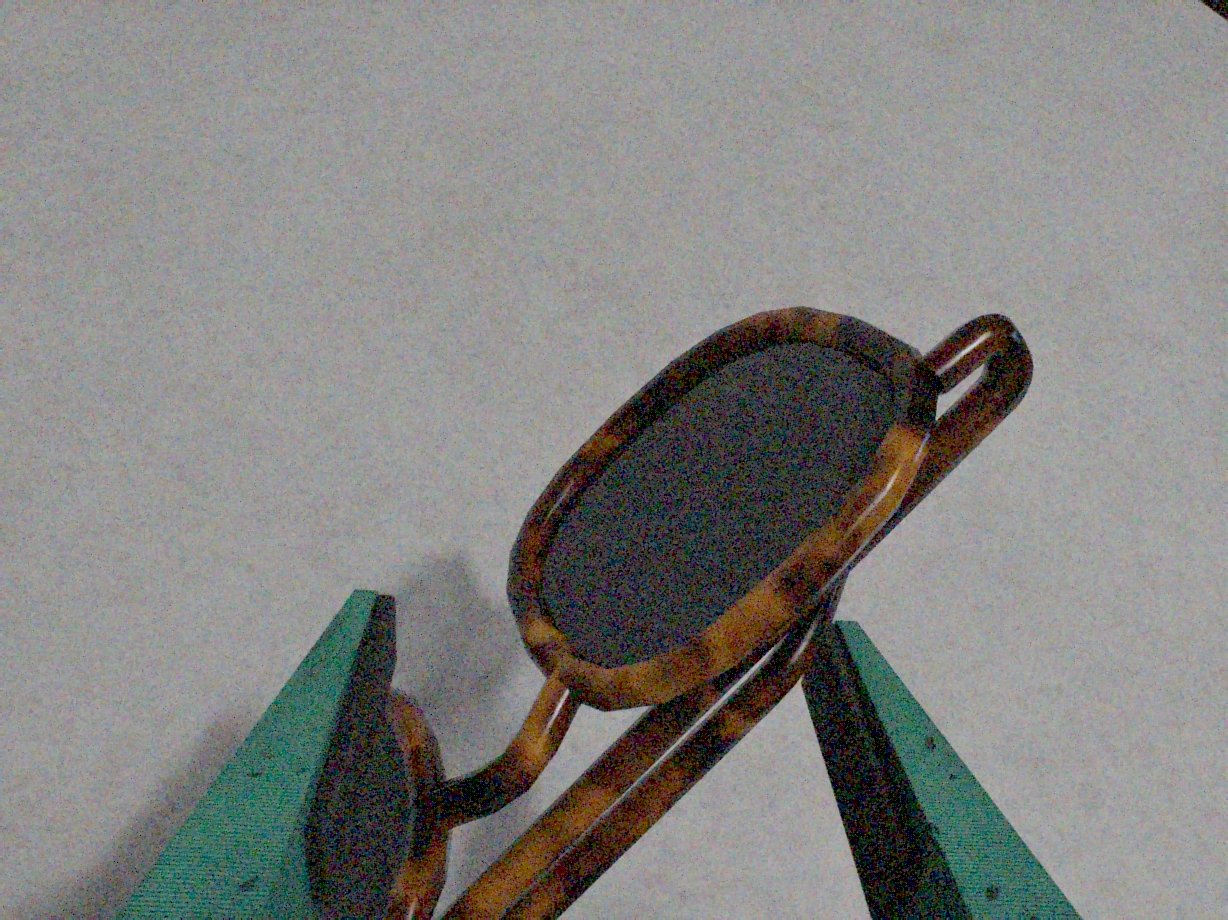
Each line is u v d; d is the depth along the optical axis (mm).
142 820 172
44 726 179
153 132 293
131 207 271
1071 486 264
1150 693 225
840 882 186
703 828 188
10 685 183
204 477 219
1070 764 210
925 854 77
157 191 277
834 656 99
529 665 203
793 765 199
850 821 90
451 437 238
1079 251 338
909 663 219
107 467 216
